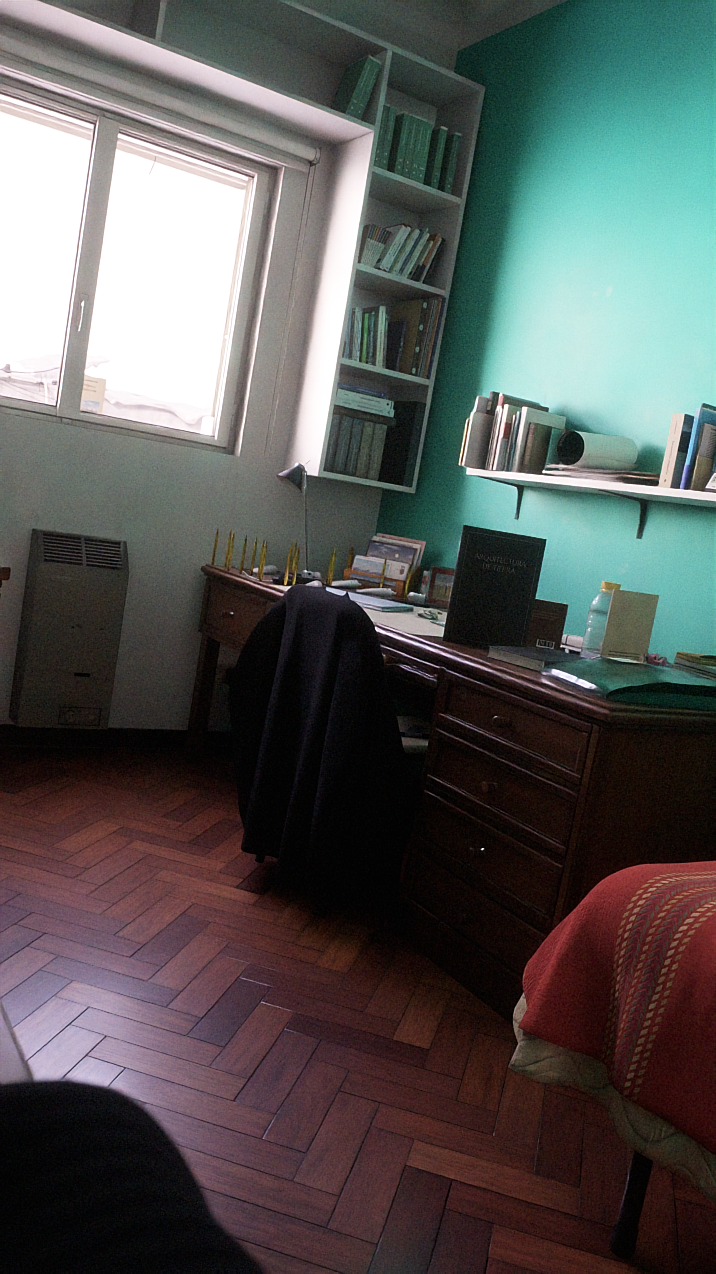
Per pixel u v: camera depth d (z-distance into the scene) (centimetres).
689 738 220.6
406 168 369.7
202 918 249.5
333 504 411.6
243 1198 153.1
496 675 232.0
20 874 256.6
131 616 377.9
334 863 253.4
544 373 343.6
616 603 248.0
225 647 399.6
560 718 215.3
